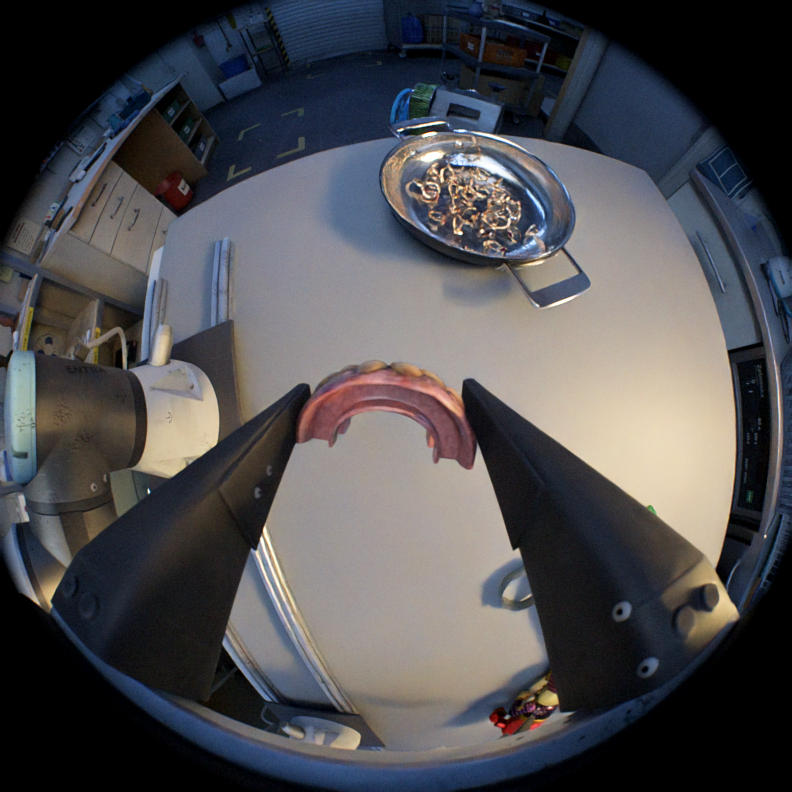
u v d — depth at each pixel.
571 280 0.204
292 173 0.280
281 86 1.333
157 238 0.855
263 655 0.241
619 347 0.242
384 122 1.182
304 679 0.236
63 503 0.065
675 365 0.235
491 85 0.555
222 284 0.251
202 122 0.981
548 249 0.224
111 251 0.572
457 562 0.240
